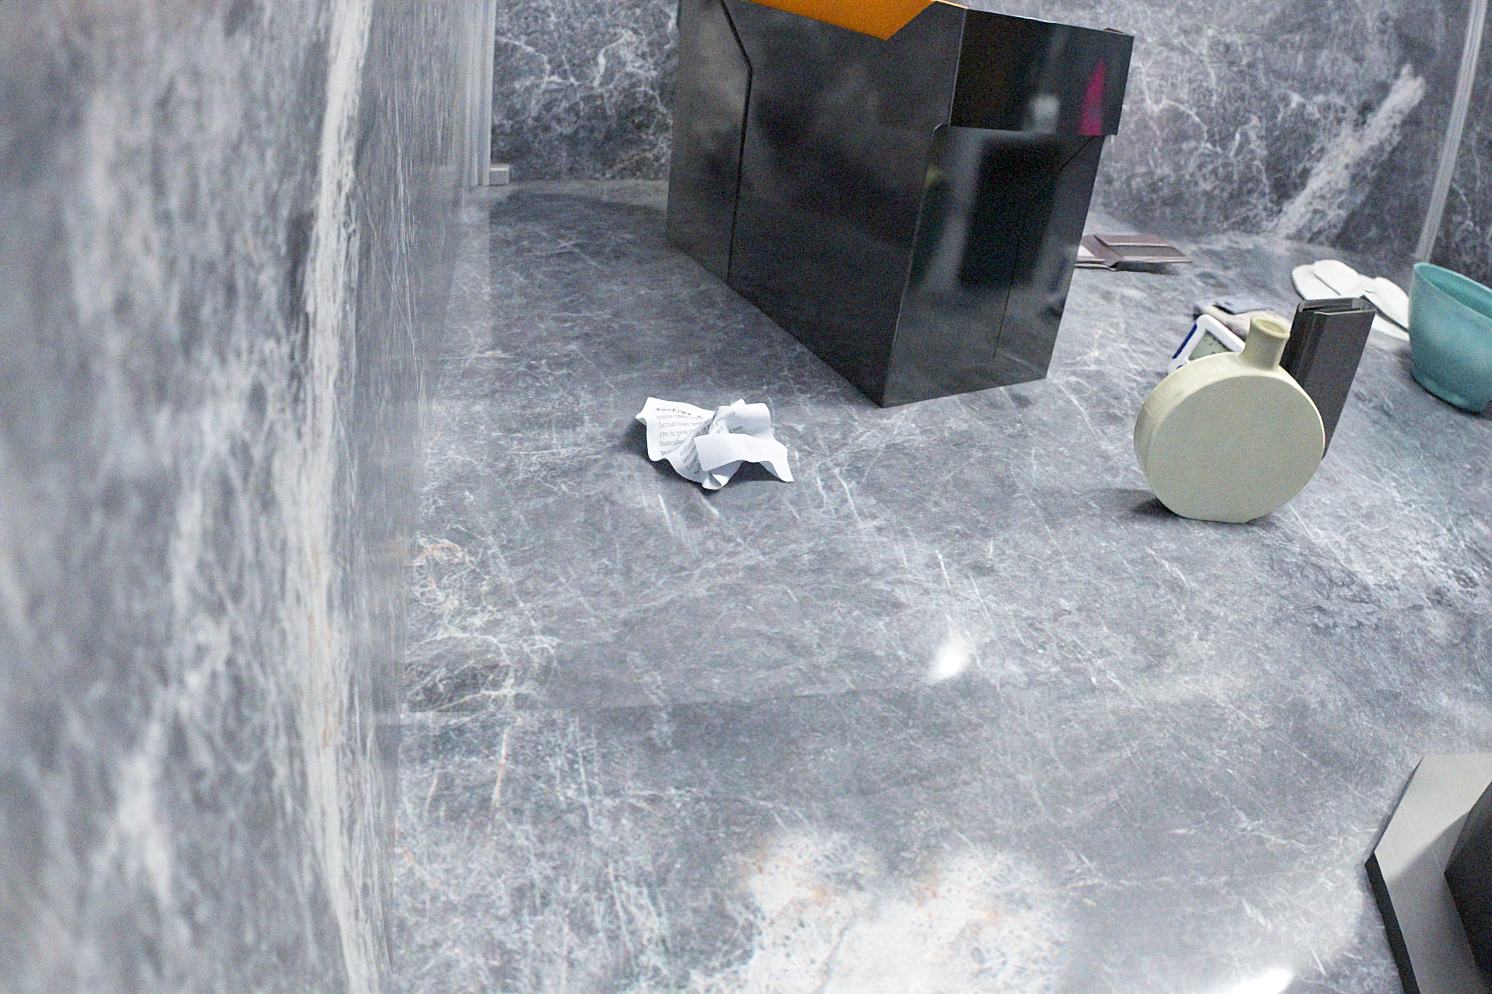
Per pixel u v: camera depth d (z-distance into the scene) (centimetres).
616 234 87.4
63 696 8.9
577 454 56.5
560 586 46.8
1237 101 108.0
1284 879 34.4
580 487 53.8
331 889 21.7
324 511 25.3
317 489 24.4
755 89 70.2
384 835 31.2
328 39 22.8
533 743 38.4
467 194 93.7
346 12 24.8
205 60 13.3
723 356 68.6
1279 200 116.9
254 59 16.2
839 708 41.9
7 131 7.2
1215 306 86.0
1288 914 32.8
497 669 41.7
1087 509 56.9
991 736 41.1
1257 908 33.2
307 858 19.8
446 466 54.2
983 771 39.3
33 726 8.0
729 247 77.8
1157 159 111.0
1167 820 37.3
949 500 56.3
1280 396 52.4
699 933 31.9
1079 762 40.0
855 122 60.4
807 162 66.4
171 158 12.4
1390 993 28.8
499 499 52.1
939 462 59.7
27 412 8.3
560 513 51.6
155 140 11.6
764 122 70.0
